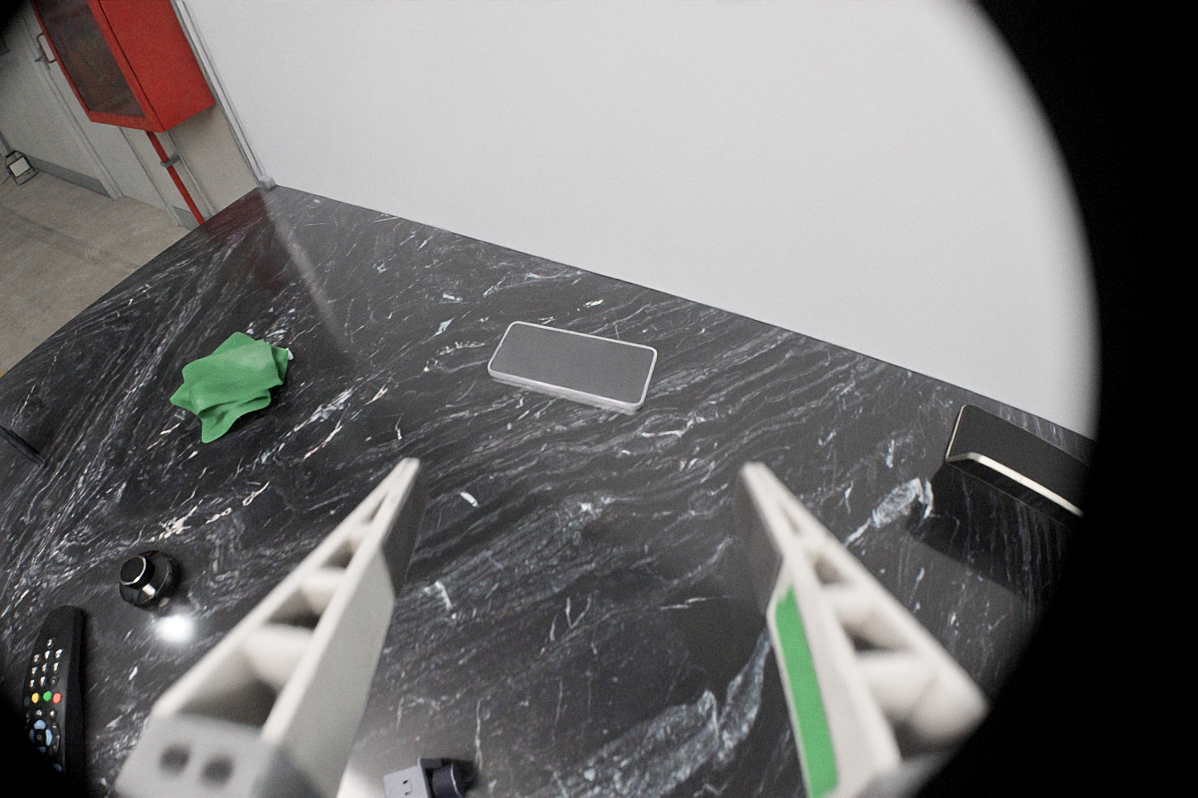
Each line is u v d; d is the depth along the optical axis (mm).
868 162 381
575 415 501
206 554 454
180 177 2388
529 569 409
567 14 438
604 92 472
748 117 414
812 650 74
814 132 391
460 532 438
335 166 793
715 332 547
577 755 319
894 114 347
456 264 691
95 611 426
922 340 451
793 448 445
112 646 403
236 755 60
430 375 563
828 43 342
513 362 548
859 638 78
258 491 493
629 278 614
